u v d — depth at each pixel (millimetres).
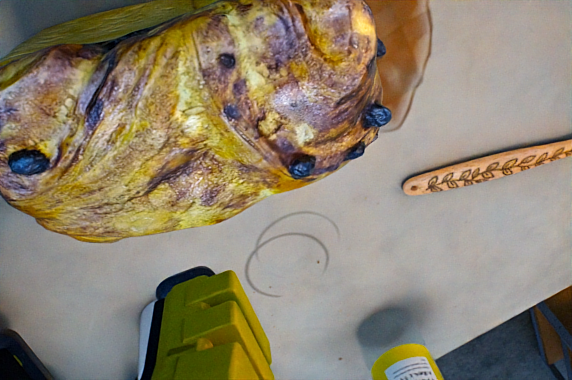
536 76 442
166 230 274
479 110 447
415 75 413
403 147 449
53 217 264
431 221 507
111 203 255
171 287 115
